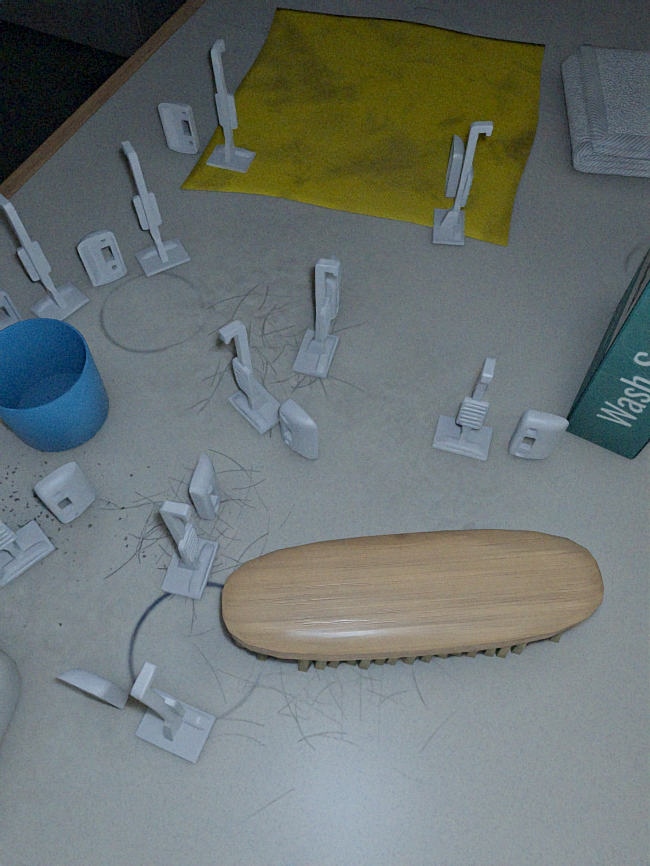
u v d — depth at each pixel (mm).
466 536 371
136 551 436
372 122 639
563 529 442
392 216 578
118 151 622
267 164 610
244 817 364
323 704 391
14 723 387
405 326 523
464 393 493
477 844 357
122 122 642
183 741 379
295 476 461
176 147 621
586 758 377
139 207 514
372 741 381
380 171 605
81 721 387
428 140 626
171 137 612
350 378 500
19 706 391
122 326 524
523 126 634
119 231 573
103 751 380
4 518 448
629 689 394
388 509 449
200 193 595
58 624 414
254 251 561
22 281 547
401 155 616
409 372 502
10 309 501
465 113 644
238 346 416
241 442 474
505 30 710
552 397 491
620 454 466
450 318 526
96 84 2119
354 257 558
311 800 367
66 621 415
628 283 543
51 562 433
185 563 396
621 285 542
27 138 1997
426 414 485
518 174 602
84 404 444
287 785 371
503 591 356
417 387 496
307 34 706
